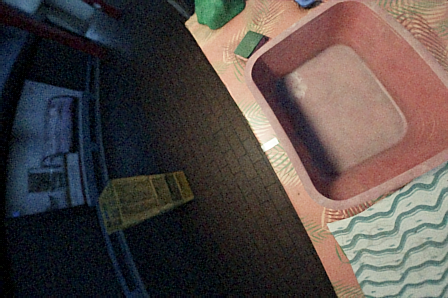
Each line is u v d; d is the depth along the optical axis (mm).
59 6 7524
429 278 172
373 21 187
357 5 192
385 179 179
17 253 1277
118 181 1107
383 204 255
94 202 2751
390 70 212
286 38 265
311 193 234
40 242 1626
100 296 1871
